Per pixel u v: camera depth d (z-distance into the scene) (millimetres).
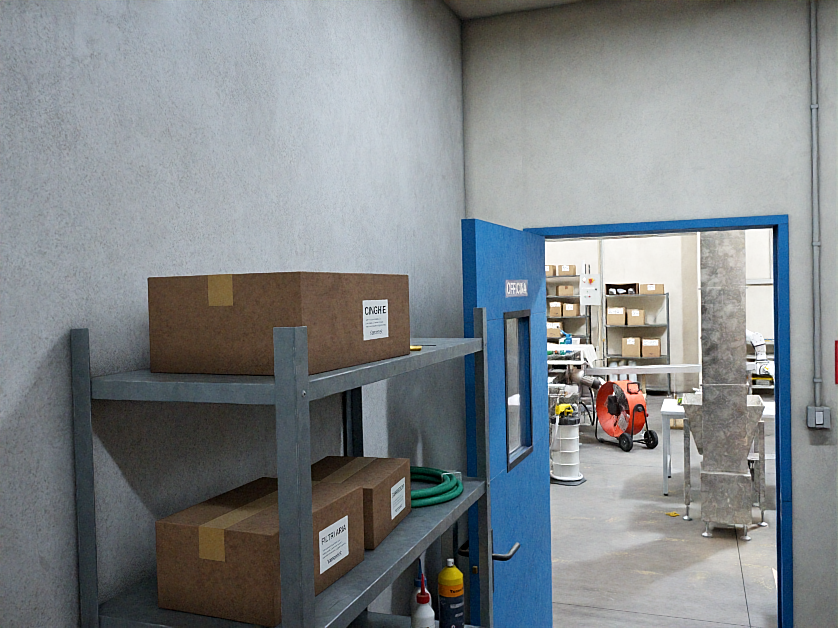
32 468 1116
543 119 3099
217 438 1544
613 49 2993
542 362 3022
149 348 1357
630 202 2989
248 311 1173
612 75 2998
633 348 12744
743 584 4612
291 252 1837
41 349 1134
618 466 7733
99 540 1238
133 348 1319
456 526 2488
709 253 5346
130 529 1305
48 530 1141
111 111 1277
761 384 12250
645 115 2959
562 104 3070
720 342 5386
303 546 1047
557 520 5979
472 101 3202
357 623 2035
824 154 2746
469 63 3201
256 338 1168
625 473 7435
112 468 1267
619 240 13269
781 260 2795
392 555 1412
